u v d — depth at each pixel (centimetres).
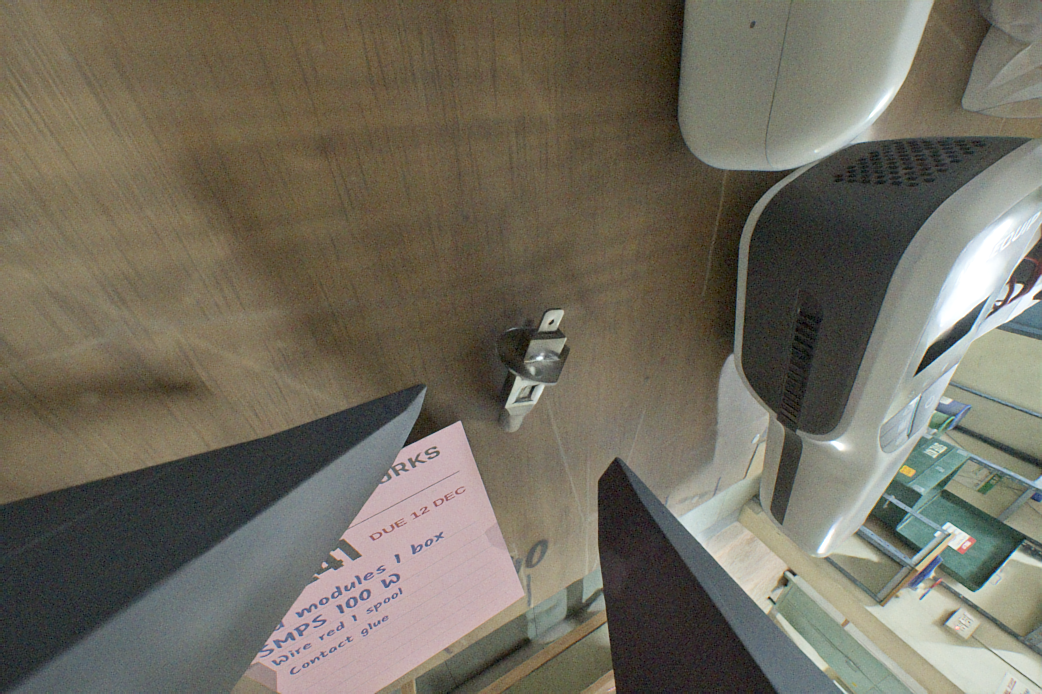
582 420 14.3
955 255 8.2
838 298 10.2
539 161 8.9
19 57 5.0
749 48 7.2
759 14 6.9
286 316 8.0
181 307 7.1
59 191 5.7
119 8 5.2
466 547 14.7
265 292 7.6
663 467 19.3
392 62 6.8
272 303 7.7
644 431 16.8
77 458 7.4
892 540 253.8
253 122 6.3
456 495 12.7
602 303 11.9
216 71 5.9
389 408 6.6
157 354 7.2
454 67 7.3
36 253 5.9
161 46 5.5
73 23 5.1
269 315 7.8
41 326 6.3
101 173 5.8
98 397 7.1
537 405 12.8
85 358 6.8
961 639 204.3
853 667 442.9
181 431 8.1
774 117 7.3
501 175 8.6
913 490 230.3
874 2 5.7
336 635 13.6
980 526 248.5
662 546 5.9
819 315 11.1
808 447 15.3
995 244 8.9
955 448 253.4
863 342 10.3
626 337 13.2
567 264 10.6
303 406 9.1
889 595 214.4
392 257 8.4
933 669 197.1
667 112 9.8
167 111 5.8
